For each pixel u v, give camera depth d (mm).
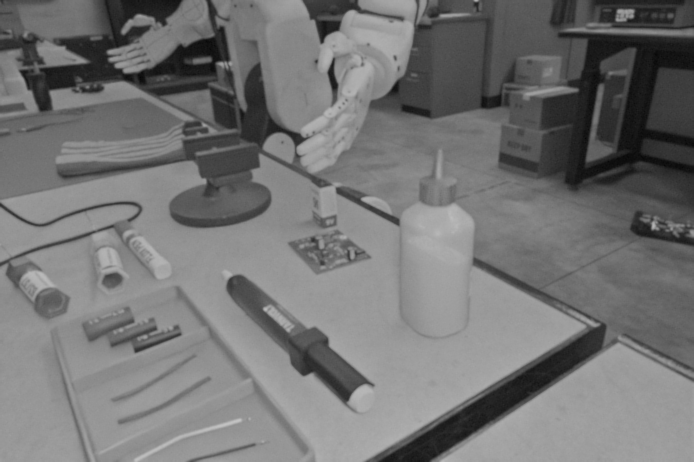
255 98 1178
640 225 2161
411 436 276
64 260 481
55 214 586
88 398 308
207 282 432
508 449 264
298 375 323
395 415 289
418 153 3326
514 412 287
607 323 1613
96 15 5587
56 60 2148
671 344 1508
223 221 530
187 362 334
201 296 412
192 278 439
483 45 4175
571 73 4852
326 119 534
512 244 2123
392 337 353
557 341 341
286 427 275
